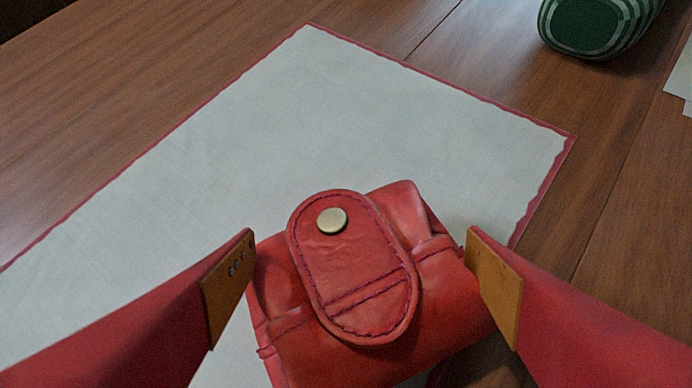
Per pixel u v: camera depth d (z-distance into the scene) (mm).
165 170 236
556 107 240
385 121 244
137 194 228
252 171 230
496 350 166
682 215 193
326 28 304
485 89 253
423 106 248
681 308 169
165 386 80
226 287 116
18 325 189
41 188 238
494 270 115
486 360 164
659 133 222
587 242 190
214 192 224
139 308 82
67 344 69
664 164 211
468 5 306
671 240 187
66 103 280
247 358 172
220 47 302
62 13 352
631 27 219
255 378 167
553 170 213
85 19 342
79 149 253
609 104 238
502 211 202
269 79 275
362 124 244
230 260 120
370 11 312
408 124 241
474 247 135
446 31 290
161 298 87
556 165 215
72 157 250
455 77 262
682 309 169
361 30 299
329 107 254
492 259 117
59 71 303
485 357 165
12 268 207
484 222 199
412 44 285
